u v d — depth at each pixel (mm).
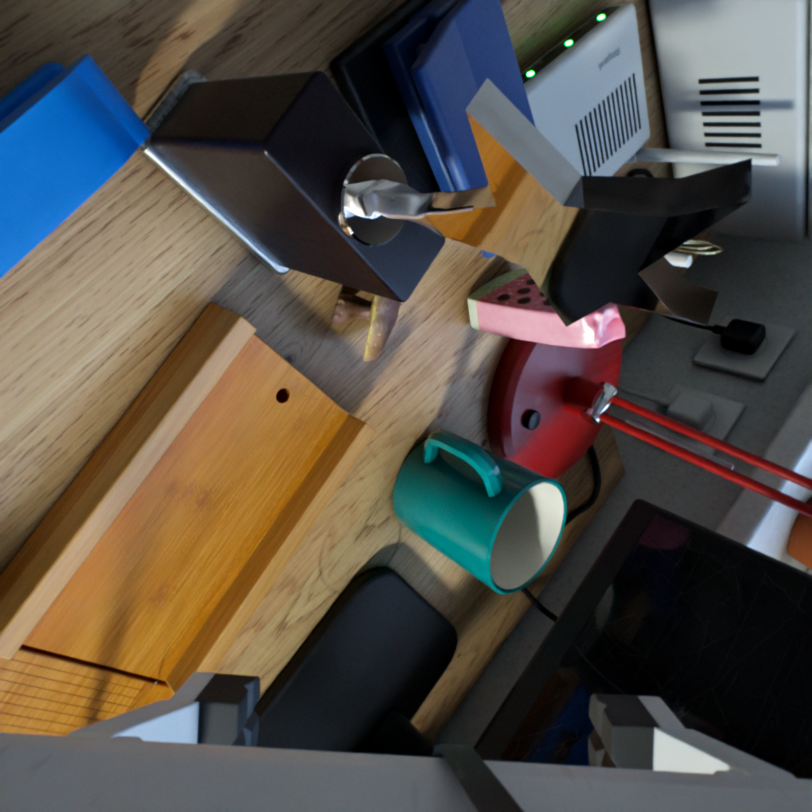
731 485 674
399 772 92
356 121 231
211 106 254
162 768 91
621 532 475
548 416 533
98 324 295
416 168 378
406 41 328
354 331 397
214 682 140
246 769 91
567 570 684
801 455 567
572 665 433
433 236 272
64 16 253
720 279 872
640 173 727
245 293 340
